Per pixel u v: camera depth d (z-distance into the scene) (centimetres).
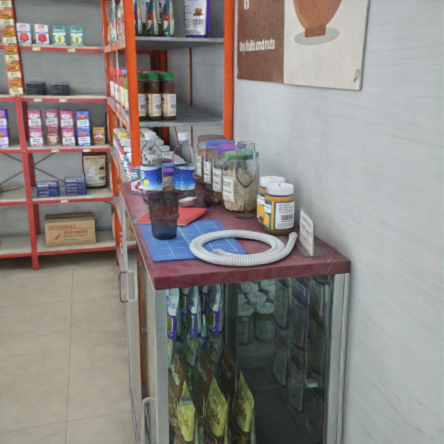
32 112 365.8
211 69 247.2
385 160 109.9
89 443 213.1
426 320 100.5
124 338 290.9
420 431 105.6
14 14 378.2
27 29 349.2
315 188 143.4
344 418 136.7
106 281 366.6
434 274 97.2
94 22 391.3
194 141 295.7
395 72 105.2
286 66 156.8
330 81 130.2
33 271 384.5
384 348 115.3
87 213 413.3
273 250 128.3
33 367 264.9
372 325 119.4
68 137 370.9
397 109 105.0
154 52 368.0
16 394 244.3
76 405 235.7
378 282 115.5
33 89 359.4
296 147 154.4
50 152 368.6
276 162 171.2
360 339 125.1
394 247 108.7
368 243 118.4
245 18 191.7
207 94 258.1
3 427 223.4
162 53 366.4
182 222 151.1
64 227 390.1
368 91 114.9
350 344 130.2
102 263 399.5
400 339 109.2
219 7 227.0
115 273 380.5
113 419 226.4
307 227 131.2
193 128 296.0
